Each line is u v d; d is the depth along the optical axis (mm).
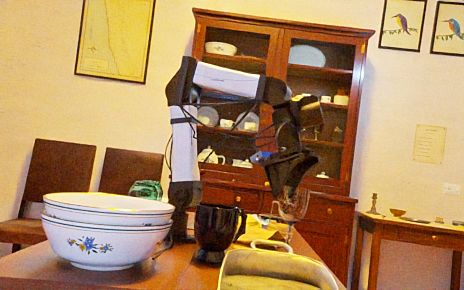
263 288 765
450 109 3166
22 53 3170
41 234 2529
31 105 3154
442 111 3166
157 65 3171
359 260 3033
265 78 1051
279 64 2871
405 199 3136
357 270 3030
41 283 679
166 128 3151
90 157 3021
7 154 3137
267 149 2845
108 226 708
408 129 3159
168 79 3167
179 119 1108
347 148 2848
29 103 3154
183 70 1095
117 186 2983
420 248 3121
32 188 2978
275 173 1006
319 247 2662
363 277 3110
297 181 1062
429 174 3145
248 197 2666
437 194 3139
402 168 3146
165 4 3192
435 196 3138
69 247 725
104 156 3034
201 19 2882
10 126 3146
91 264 740
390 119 3161
